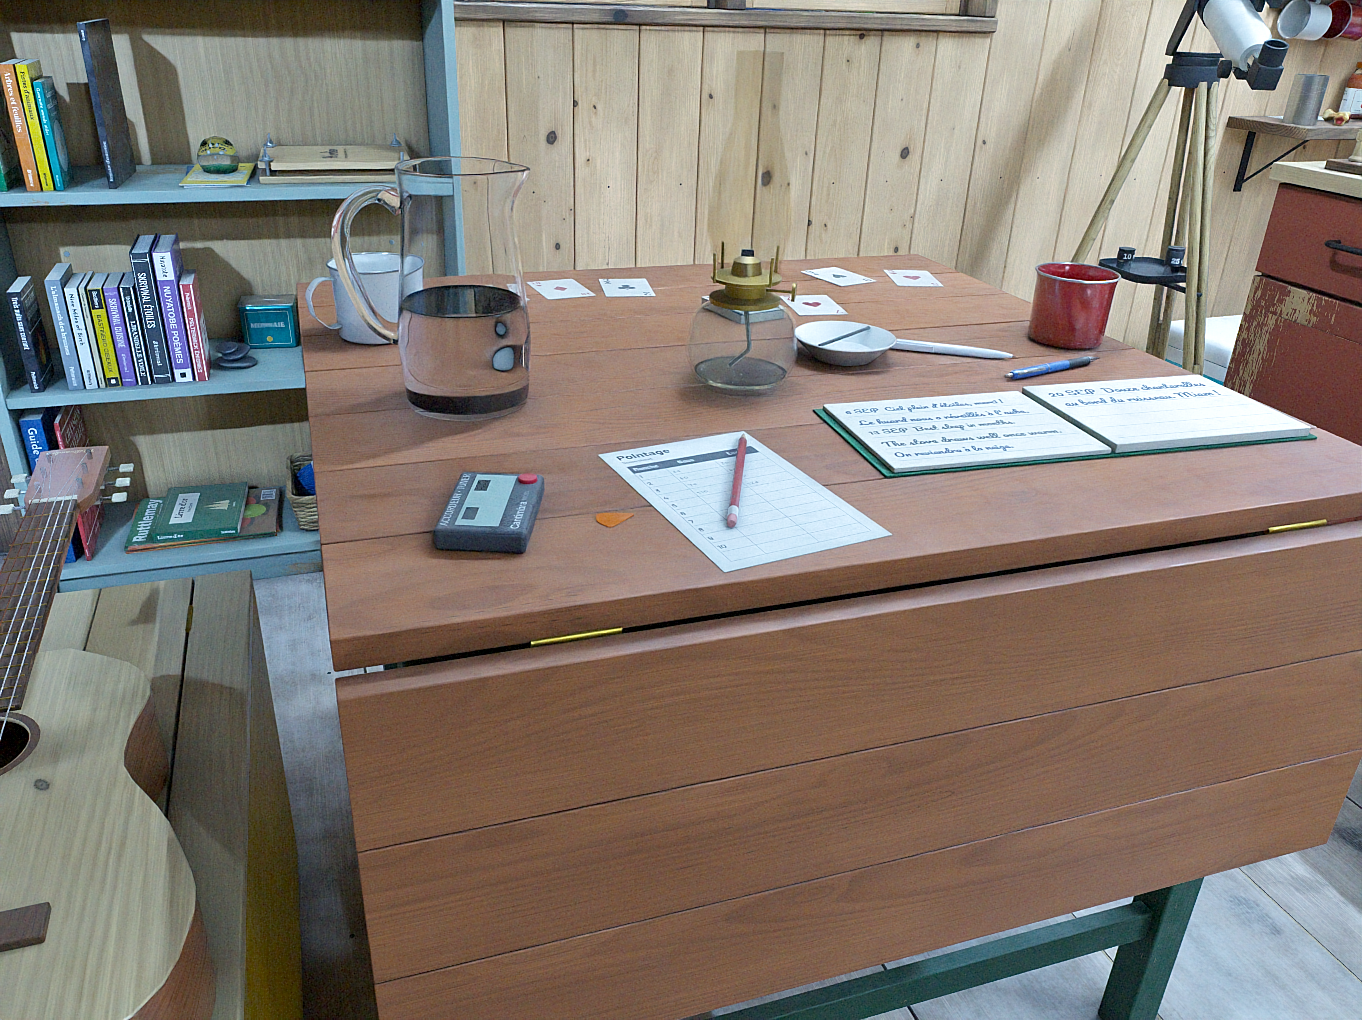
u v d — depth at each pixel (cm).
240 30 195.2
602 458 88.2
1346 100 276.0
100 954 66.6
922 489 84.9
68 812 77.6
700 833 76.4
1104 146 265.5
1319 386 183.9
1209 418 98.3
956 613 75.0
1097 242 277.4
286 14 196.4
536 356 111.8
